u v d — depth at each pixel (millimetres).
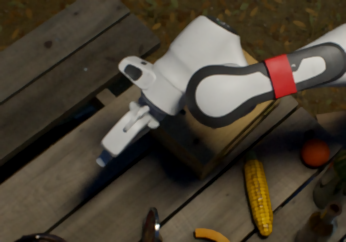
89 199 1614
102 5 2134
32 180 1590
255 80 1167
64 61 2047
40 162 1608
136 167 1635
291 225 1634
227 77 1167
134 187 1616
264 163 1683
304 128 1733
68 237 1553
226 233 1606
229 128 1606
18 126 1953
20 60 2029
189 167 1631
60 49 2059
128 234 1574
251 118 1623
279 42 2693
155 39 2115
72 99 2005
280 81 1160
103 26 2108
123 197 1604
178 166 1650
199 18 1262
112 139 1240
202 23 1250
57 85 2015
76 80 2029
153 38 2116
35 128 1957
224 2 2724
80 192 1594
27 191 1579
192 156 1572
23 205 1565
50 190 1587
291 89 1167
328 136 1734
